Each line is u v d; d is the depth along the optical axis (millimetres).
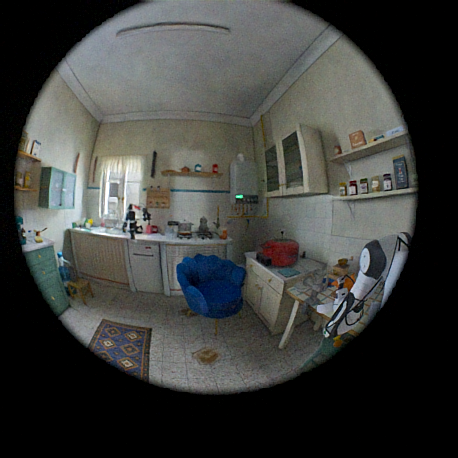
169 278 1808
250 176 2474
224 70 1554
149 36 839
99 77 1202
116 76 1330
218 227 2384
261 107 2341
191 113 2615
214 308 1081
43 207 852
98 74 1136
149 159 2462
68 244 1402
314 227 1326
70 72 766
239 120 2828
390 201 480
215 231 2551
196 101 2283
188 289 1067
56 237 1132
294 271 1064
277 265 1228
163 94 2005
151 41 924
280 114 1923
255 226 2723
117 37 646
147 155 2448
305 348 568
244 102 2286
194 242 1886
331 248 1043
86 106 1605
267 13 556
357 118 719
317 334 691
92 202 2149
